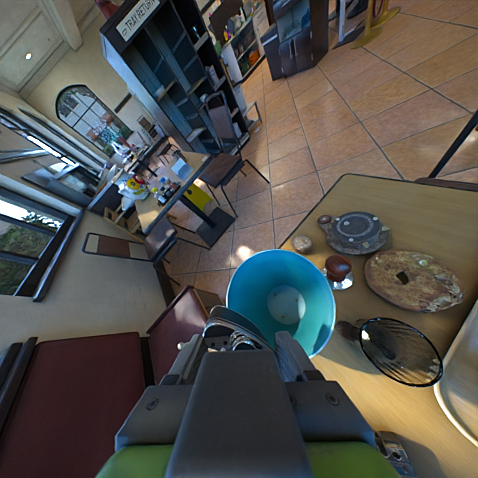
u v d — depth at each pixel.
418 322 0.223
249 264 0.309
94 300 0.930
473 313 0.192
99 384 0.580
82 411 0.502
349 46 2.011
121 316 0.969
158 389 0.068
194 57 1.488
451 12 1.354
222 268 1.392
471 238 0.233
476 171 0.779
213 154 2.343
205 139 2.097
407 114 1.126
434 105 1.050
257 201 1.561
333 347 0.258
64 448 0.429
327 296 0.226
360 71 1.649
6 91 3.614
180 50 1.542
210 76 1.638
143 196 1.259
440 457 0.171
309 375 0.076
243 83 3.982
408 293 0.228
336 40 2.291
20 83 3.911
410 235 0.272
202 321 0.747
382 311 0.247
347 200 0.363
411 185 0.307
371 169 1.078
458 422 0.167
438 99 1.055
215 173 1.354
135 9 1.130
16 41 3.061
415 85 1.204
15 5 2.626
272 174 1.634
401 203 0.302
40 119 4.197
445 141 0.915
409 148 1.007
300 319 0.297
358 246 0.281
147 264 1.719
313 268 0.238
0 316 0.601
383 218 0.306
